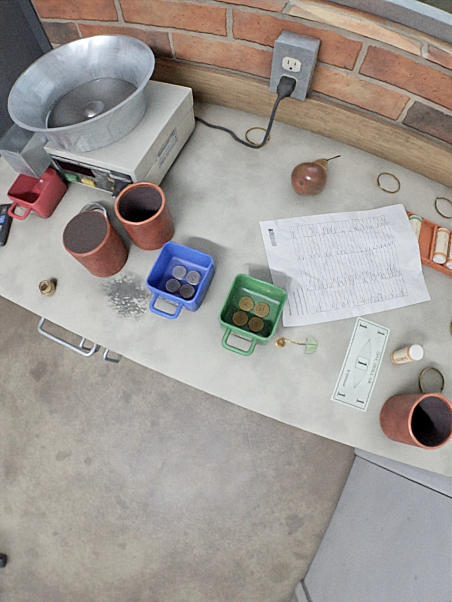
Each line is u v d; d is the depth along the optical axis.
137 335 0.563
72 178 0.603
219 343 0.560
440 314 0.574
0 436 1.329
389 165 0.667
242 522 1.248
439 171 0.628
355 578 0.844
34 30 0.635
